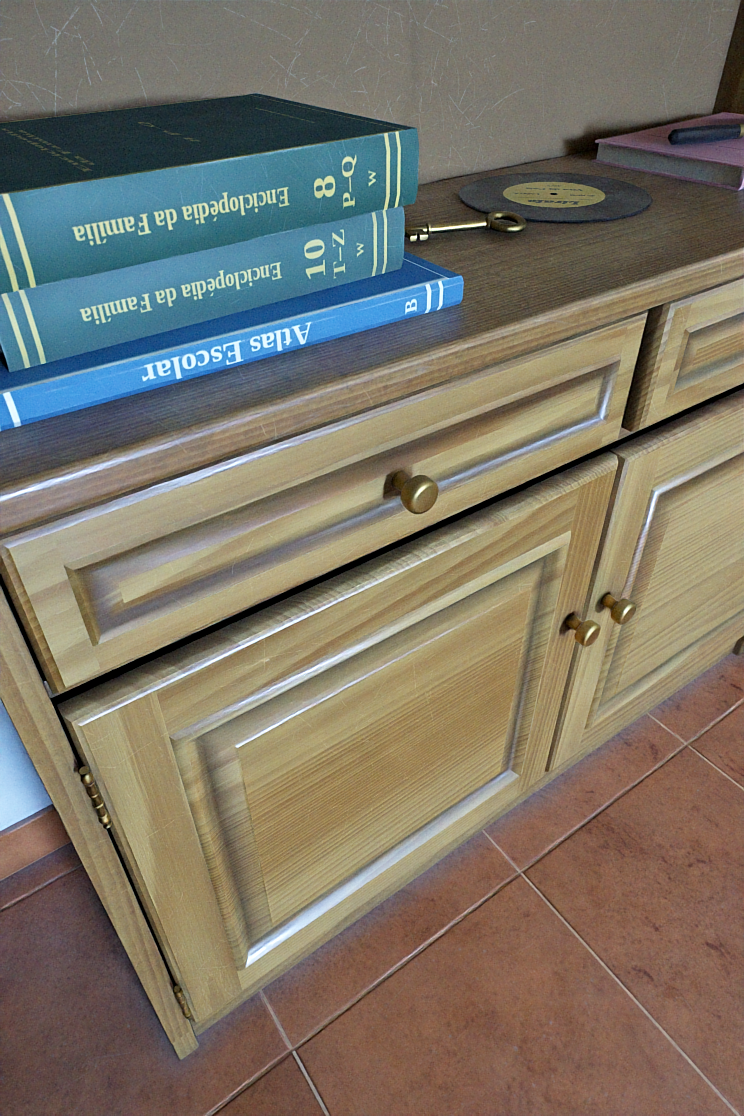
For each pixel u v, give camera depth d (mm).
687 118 903
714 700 1135
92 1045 790
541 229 604
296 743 555
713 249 556
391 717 617
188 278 397
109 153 386
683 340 581
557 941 863
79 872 937
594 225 610
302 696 536
